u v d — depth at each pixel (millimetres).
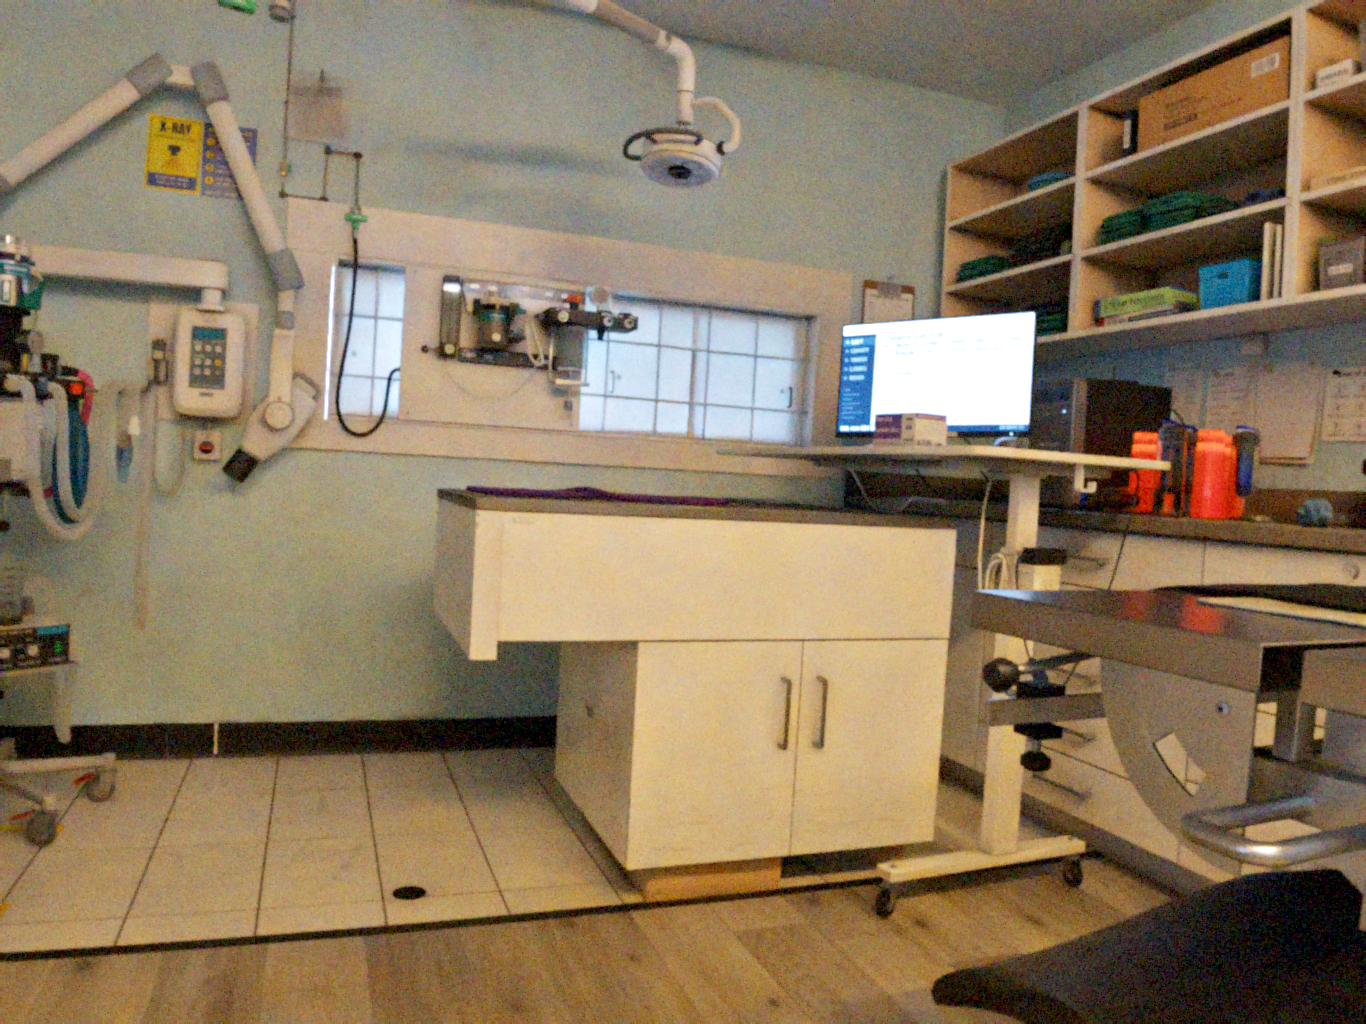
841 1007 1761
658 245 3422
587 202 3328
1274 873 912
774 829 2200
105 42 2802
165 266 2757
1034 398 2926
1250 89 2460
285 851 2324
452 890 2172
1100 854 2587
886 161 3716
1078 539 2584
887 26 3262
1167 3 2956
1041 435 2894
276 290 3006
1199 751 726
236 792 2711
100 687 2890
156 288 2889
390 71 3086
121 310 2859
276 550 3045
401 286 3202
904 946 2016
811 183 3612
